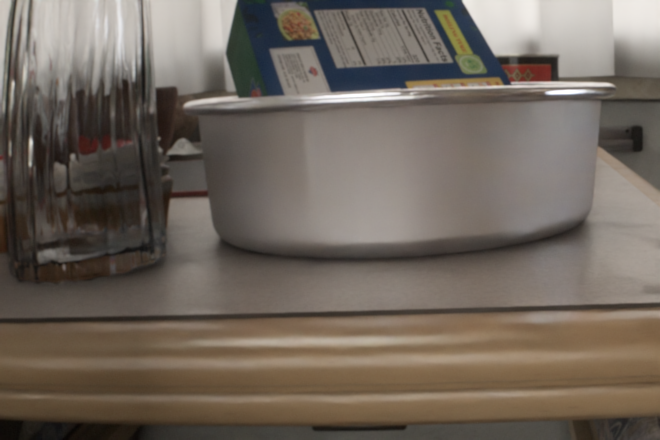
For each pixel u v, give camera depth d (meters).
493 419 0.261
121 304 0.270
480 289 0.293
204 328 0.250
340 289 0.292
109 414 0.242
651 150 1.217
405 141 0.322
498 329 0.257
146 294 0.284
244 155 0.331
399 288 0.294
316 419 0.252
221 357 0.242
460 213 0.339
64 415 0.241
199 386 0.245
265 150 0.325
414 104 0.313
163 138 0.737
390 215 0.330
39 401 0.237
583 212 0.399
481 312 0.271
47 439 0.921
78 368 0.235
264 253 0.353
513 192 0.351
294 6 0.390
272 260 0.339
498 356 0.252
